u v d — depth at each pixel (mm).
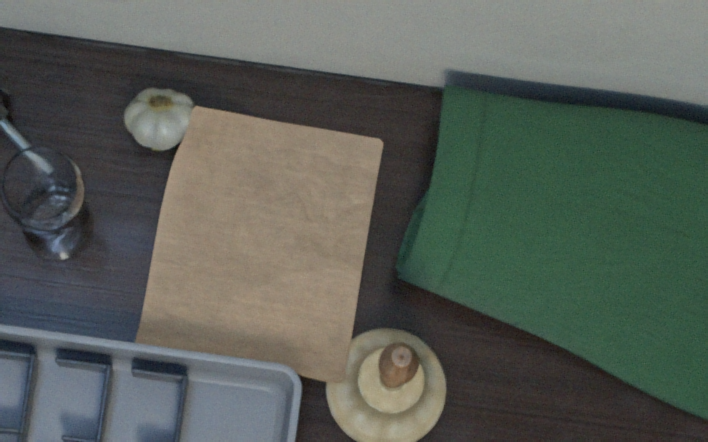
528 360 1441
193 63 1460
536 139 1378
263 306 1443
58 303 1445
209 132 1436
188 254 1447
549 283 1381
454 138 1374
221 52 1454
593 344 1412
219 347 1425
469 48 1362
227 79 1459
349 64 1439
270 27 1378
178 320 1439
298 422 1437
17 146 1455
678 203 1377
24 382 1437
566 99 1449
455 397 1439
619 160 1375
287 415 1417
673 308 1403
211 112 1431
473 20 1302
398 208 1451
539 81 1415
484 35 1329
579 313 1396
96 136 1456
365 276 1446
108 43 1472
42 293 1446
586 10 1252
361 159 1451
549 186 1374
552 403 1438
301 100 1458
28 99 1458
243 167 1451
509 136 1378
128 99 1458
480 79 1430
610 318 1400
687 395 1427
